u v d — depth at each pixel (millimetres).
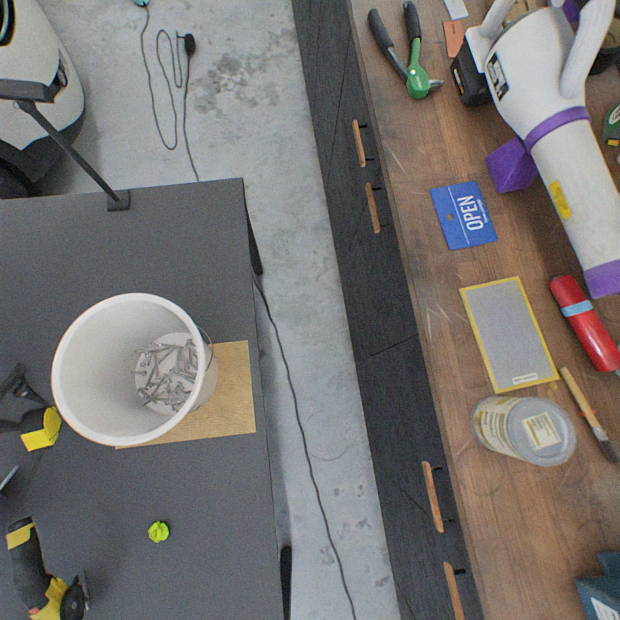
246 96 1958
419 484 909
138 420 750
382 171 814
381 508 1456
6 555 801
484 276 725
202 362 632
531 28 617
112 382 783
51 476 836
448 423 659
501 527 620
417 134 801
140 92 1961
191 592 784
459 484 635
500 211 758
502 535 617
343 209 1396
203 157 1870
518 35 627
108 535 809
